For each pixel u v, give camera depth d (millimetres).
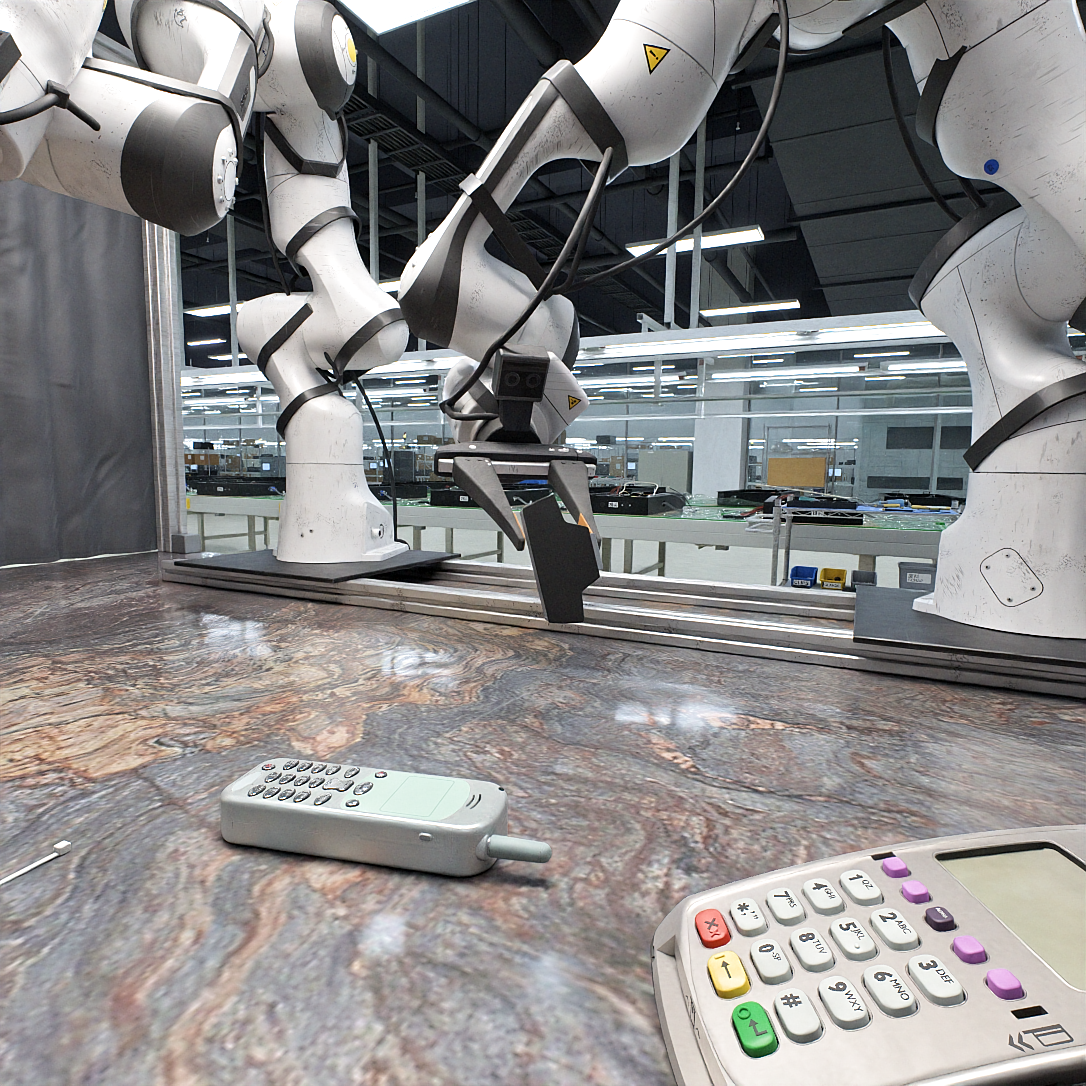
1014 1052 148
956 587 641
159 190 514
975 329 627
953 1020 158
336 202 908
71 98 491
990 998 162
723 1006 179
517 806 348
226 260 7897
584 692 528
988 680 554
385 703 497
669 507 4094
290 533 964
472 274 609
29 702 488
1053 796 368
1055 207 536
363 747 419
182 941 246
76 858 297
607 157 557
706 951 199
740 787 373
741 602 848
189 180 518
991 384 612
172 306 1293
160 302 1271
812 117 4277
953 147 575
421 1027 210
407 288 616
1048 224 548
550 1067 197
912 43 557
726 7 533
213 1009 216
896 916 190
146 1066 195
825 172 5057
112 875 285
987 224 627
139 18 619
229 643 657
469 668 587
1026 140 534
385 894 275
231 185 557
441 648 650
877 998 167
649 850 310
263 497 5149
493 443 582
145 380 1324
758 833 326
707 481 13124
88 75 501
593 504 3809
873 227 6171
